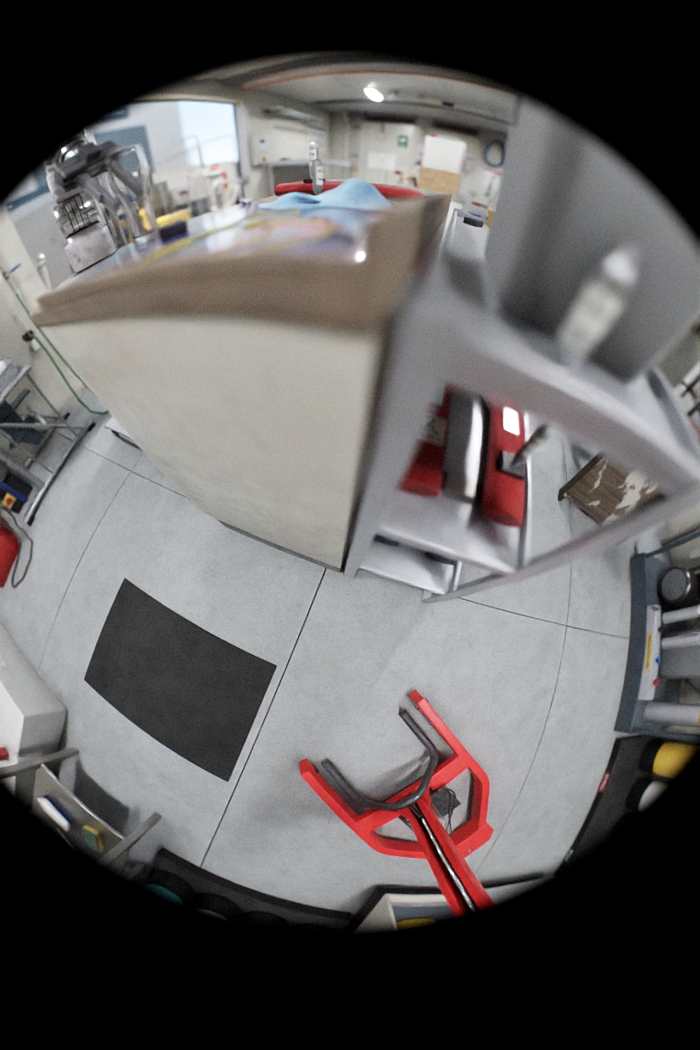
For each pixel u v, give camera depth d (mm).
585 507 978
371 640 816
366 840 417
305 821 500
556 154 54
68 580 833
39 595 779
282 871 368
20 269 556
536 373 129
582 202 71
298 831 476
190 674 729
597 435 141
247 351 204
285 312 157
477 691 721
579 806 389
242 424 308
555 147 50
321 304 145
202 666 747
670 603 623
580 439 152
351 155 2219
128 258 236
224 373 237
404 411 202
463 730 658
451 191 1159
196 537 960
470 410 579
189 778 545
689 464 102
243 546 952
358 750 641
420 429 212
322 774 597
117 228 479
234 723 665
